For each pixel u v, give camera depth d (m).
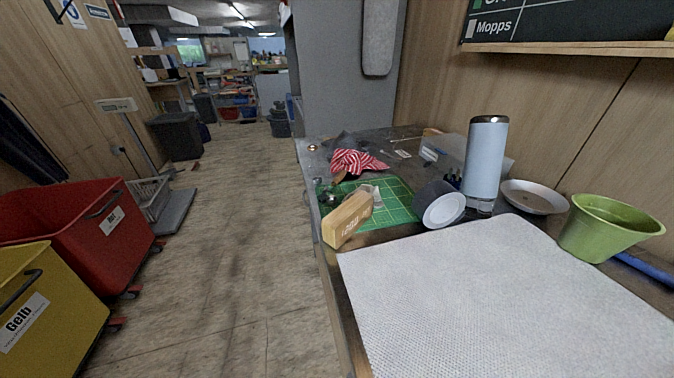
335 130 1.338
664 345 0.312
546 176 0.616
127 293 1.220
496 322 0.344
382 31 0.958
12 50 1.313
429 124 1.073
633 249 0.458
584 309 0.356
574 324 0.338
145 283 1.347
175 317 1.173
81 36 1.812
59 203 1.265
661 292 0.380
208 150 3.061
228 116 3.974
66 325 0.877
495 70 0.711
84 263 1.007
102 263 1.074
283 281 1.335
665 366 0.292
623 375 0.286
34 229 1.237
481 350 0.314
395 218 0.552
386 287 0.397
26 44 1.393
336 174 0.751
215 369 0.979
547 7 0.546
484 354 0.311
